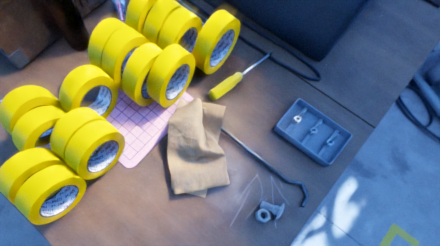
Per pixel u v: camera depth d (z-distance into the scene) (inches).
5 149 19.78
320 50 20.88
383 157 55.87
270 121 20.49
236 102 20.94
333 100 21.12
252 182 19.12
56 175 14.84
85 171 16.47
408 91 60.35
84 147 14.83
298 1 19.13
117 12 22.56
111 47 16.79
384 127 57.81
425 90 58.38
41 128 15.40
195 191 18.81
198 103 18.13
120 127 20.16
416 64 21.99
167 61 16.27
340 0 17.22
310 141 19.90
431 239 51.20
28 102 15.74
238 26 18.74
